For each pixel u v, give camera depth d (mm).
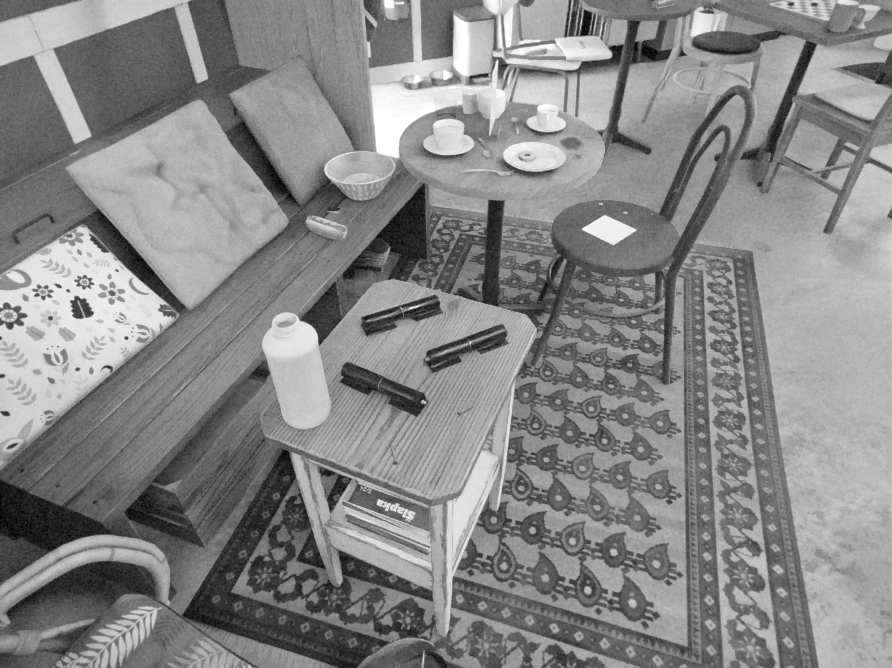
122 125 1946
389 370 1135
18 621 1468
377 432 1025
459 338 1201
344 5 2052
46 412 1323
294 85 2053
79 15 1771
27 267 1383
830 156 2983
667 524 1633
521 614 1457
